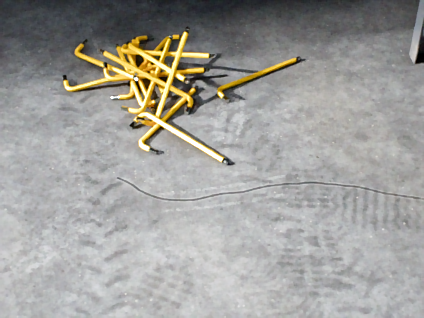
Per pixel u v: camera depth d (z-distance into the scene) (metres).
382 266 1.255
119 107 1.534
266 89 1.573
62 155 1.437
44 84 1.584
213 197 1.362
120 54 1.621
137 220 1.324
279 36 1.702
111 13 1.764
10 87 1.577
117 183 1.386
